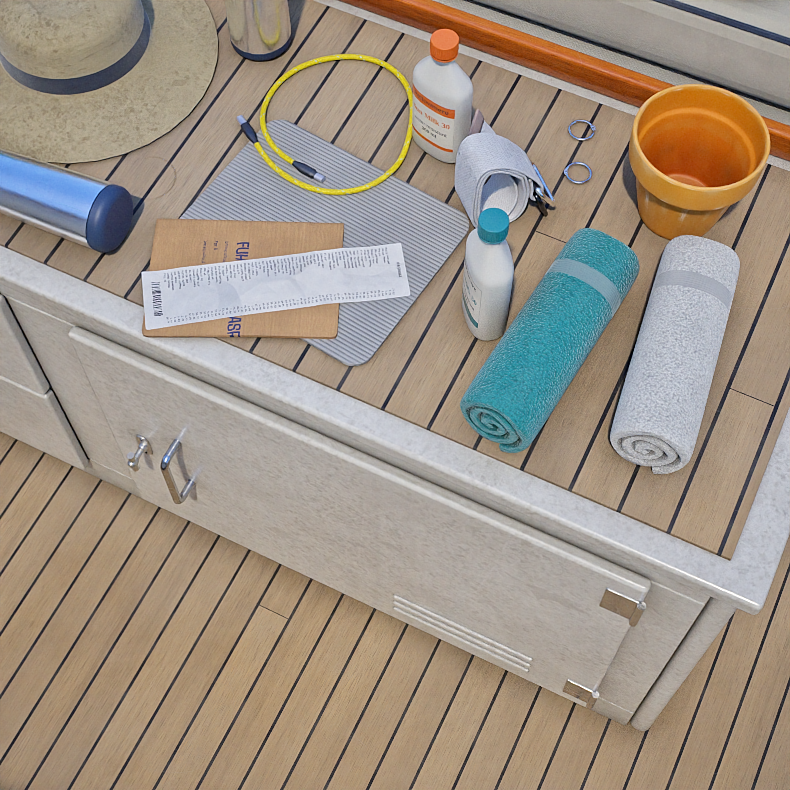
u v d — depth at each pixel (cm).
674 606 131.3
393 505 139.2
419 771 170.1
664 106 133.8
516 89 149.3
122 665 177.4
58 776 170.2
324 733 172.7
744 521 122.7
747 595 119.6
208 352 132.9
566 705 174.3
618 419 121.1
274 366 132.0
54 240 139.3
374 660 177.5
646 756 170.9
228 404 137.7
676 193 127.5
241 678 176.4
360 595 172.7
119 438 164.4
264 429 138.2
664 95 132.3
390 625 179.9
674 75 150.1
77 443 179.0
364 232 138.9
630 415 120.1
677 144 138.3
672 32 143.8
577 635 146.5
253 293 134.7
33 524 187.8
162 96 147.8
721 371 130.7
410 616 169.1
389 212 140.2
